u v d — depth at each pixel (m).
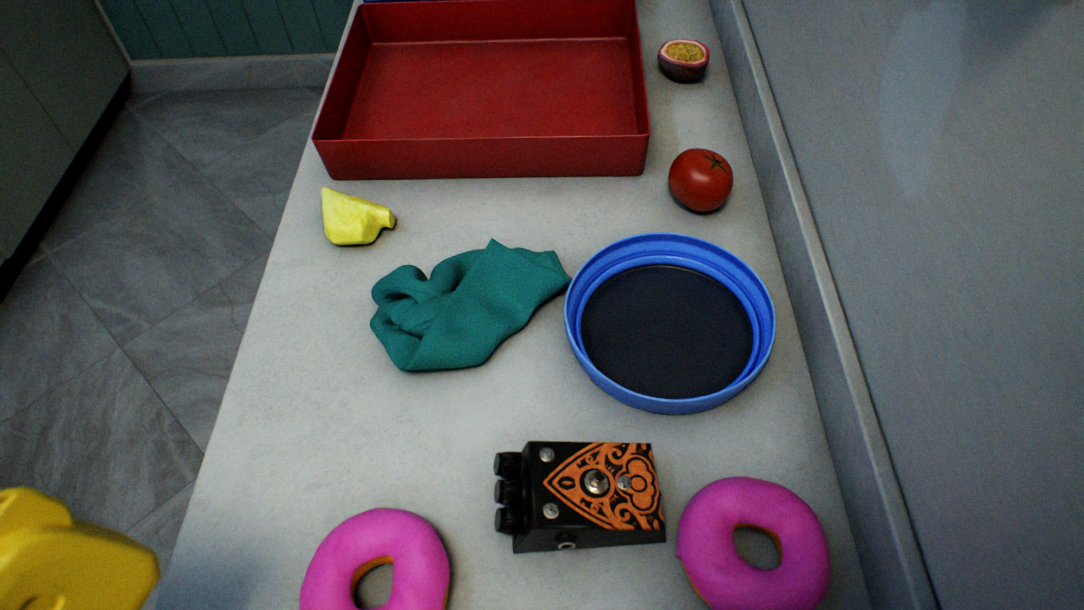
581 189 0.764
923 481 0.447
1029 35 0.336
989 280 0.372
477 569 0.519
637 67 0.835
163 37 2.293
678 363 0.617
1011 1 0.349
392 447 0.583
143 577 0.340
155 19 2.244
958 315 0.403
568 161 0.756
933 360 0.432
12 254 1.851
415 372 0.627
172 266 1.935
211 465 0.579
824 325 0.572
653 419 0.590
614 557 0.520
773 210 0.707
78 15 2.121
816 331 0.591
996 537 0.371
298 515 0.549
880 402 0.507
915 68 0.445
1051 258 0.324
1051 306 0.325
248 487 0.565
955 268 0.405
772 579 0.471
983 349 0.379
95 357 1.754
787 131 0.707
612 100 0.853
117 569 0.329
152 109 2.388
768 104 0.733
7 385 1.713
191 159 2.215
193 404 1.659
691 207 0.719
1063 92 0.314
